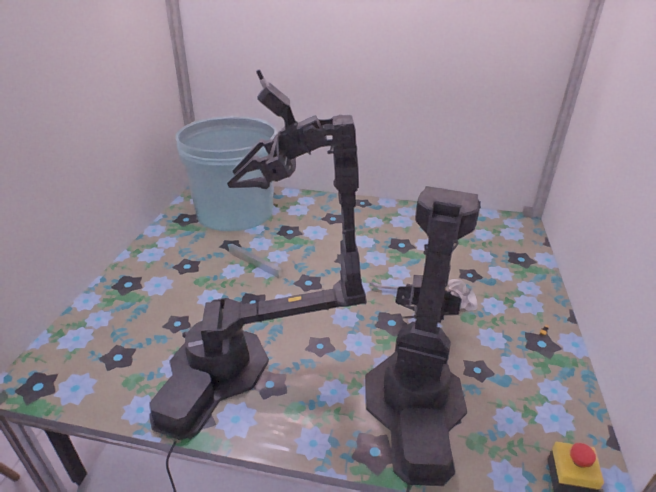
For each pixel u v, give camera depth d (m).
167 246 1.431
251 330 1.135
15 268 1.012
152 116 1.472
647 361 0.828
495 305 1.226
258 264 1.341
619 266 0.983
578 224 1.251
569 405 0.964
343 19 1.417
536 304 1.232
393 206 1.664
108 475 1.333
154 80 1.457
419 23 1.382
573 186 1.325
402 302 1.108
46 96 1.038
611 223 1.048
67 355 1.056
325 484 0.868
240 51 1.529
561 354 1.084
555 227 1.444
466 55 1.405
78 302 1.208
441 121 1.527
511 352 1.088
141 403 0.953
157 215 1.576
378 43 1.435
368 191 1.716
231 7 1.459
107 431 0.897
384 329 1.146
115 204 1.340
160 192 1.577
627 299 0.931
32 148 1.018
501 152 1.544
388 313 1.194
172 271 1.326
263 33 1.484
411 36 1.406
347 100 1.549
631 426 0.853
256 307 0.968
